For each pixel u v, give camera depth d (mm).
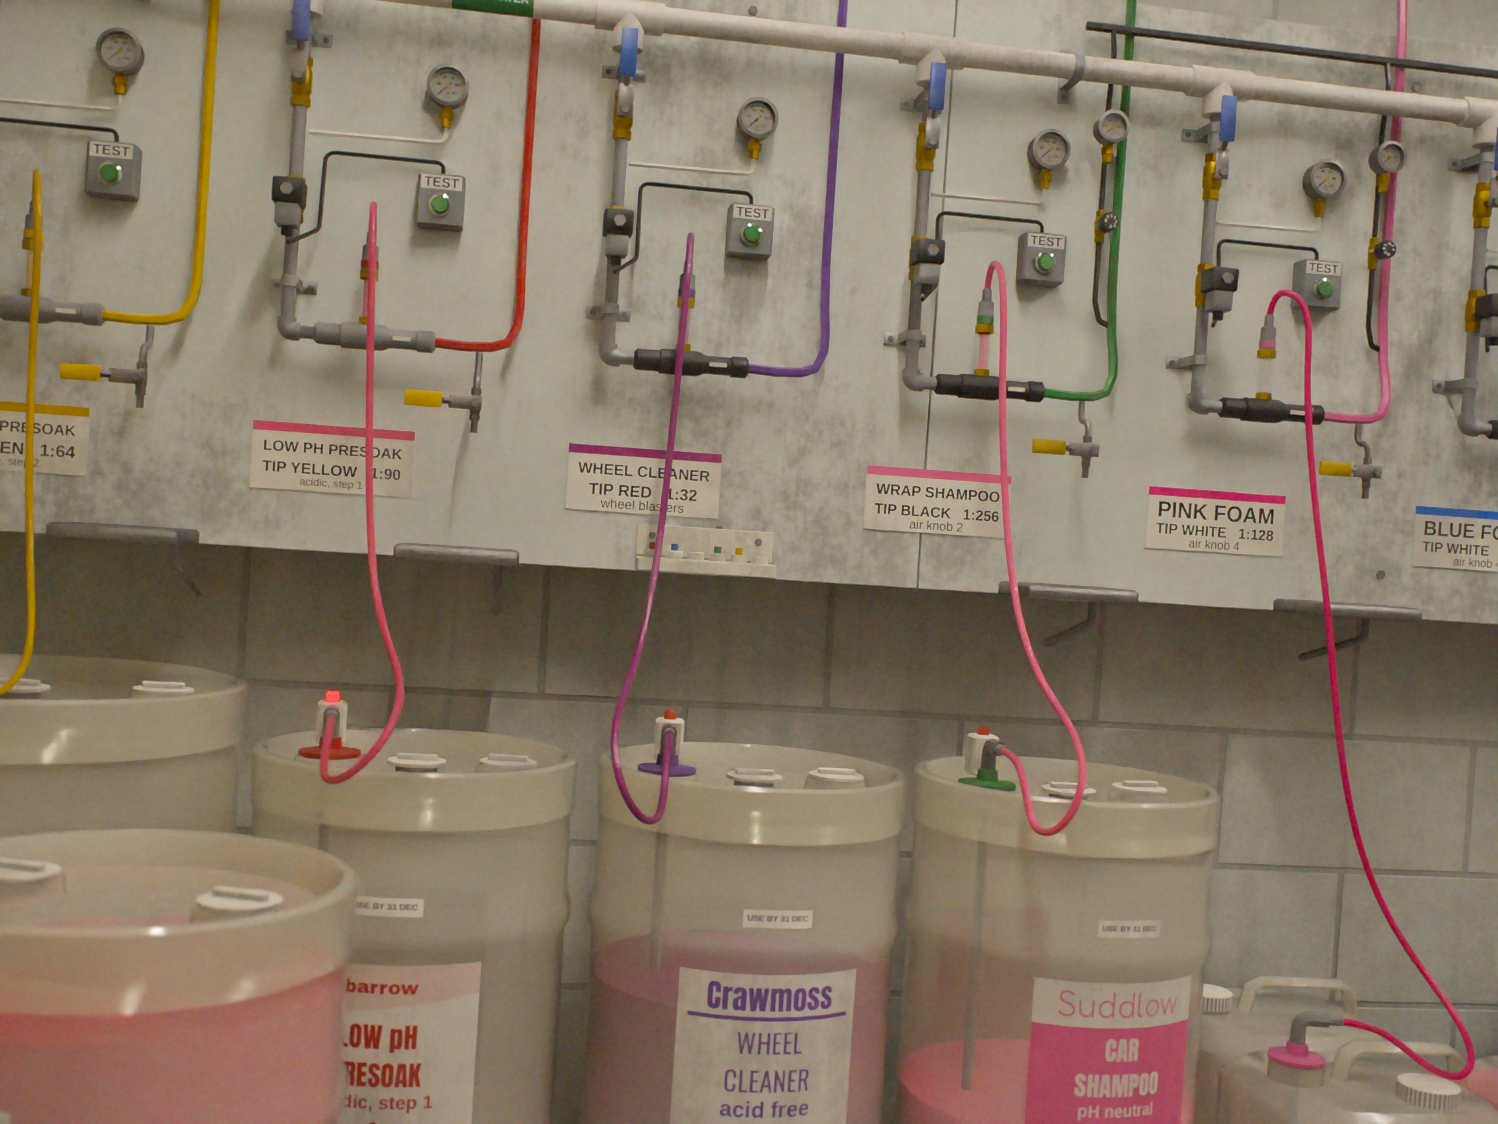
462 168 1987
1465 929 2393
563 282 2009
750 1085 1712
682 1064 1720
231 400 1953
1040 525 2111
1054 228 2104
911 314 2026
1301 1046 1872
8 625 2072
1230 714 2328
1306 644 2343
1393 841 2372
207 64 1926
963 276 2087
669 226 2028
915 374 2023
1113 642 2299
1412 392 2186
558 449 2014
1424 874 2381
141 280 1934
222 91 1942
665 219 2027
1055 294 2106
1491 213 2137
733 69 2035
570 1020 2195
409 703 2152
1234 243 2129
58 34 1912
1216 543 2147
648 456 2029
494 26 1989
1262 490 2157
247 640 2118
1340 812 2358
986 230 2090
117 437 1934
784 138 2047
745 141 2039
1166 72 2058
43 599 2078
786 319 2053
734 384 2045
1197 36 2100
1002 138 2090
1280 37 2144
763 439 2053
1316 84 2093
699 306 2036
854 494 2072
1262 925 2344
